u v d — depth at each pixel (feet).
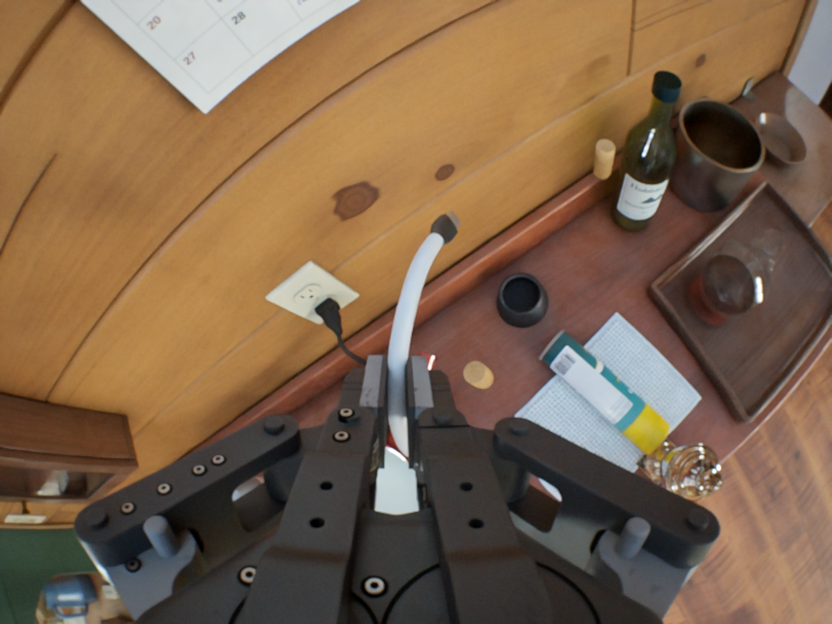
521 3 0.806
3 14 0.220
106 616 2.192
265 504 0.271
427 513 0.211
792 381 1.333
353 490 0.199
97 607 2.263
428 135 1.105
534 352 1.866
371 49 0.773
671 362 1.620
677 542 0.165
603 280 1.849
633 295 1.775
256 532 0.245
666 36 1.120
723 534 3.139
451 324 2.047
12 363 0.782
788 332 1.386
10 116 0.377
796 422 3.151
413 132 1.067
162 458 1.982
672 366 1.604
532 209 1.827
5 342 0.715
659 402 1.581
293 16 0.578
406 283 0.425
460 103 1.050
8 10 0.223
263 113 0.778
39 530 1.704
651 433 1.404
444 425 0.295
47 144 0.486
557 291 1.914
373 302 1.792
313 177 1.022
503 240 1.824
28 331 0.763
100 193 0.666
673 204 1.818
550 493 1.640
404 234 1.478
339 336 1.454
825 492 2.642
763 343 1.433
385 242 1.459
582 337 1.808
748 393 1.405
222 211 0.939
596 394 1.547
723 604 2.773
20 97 0.369
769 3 1.072
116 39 0.435
